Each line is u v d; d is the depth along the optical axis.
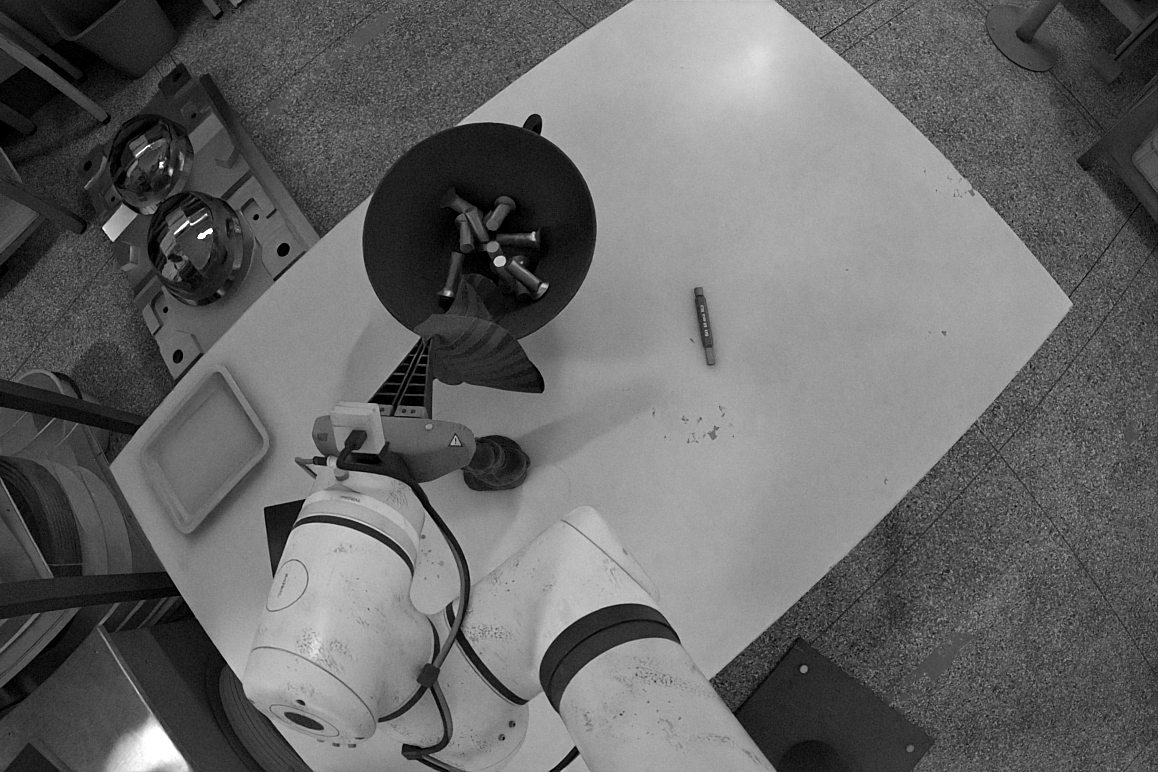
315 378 0.924
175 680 1.010
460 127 0.812
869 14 1.881
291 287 0.942
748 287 0.944
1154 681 1.600
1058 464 1.693
